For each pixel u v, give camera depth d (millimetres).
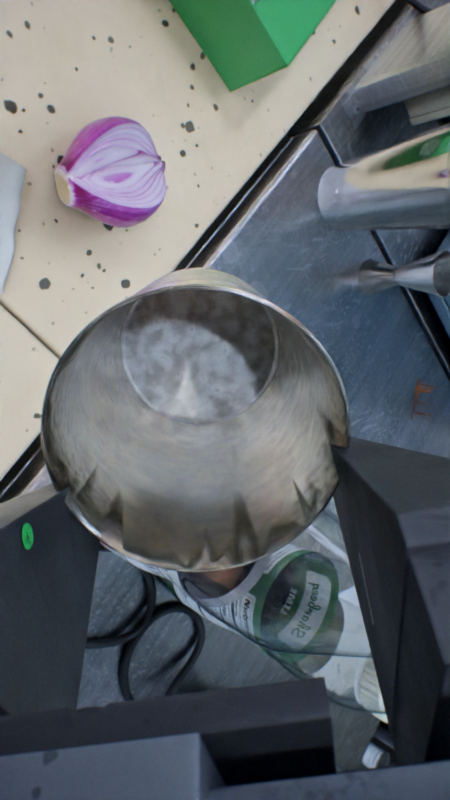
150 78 451
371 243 613
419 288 562
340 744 686
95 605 452
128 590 470
